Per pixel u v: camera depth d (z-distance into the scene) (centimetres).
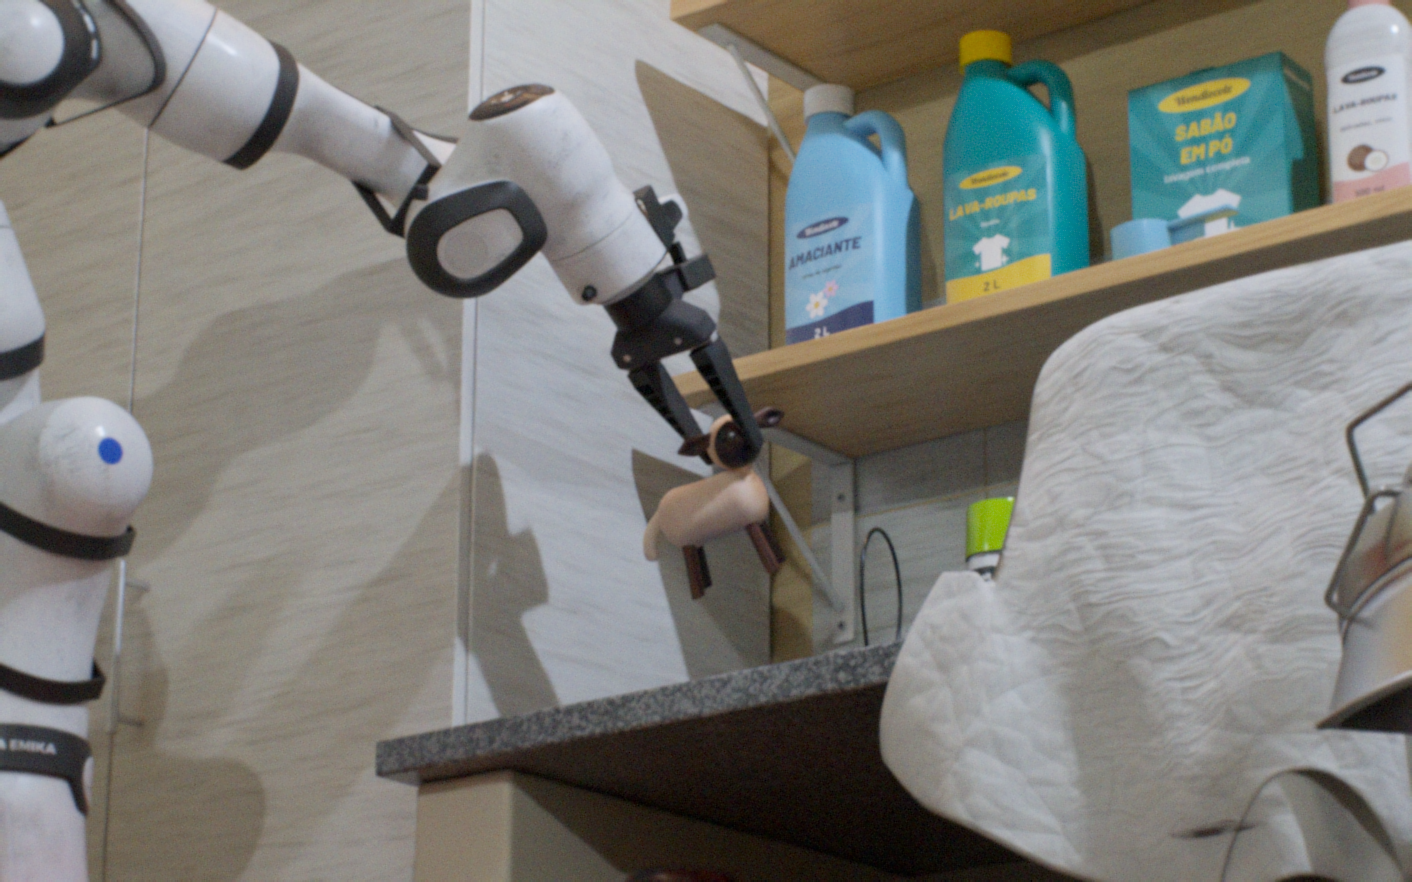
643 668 307.8
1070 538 234.5
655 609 310.9
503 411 299.2
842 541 322.1
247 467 310.0
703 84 333.3
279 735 298.6
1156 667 225.7
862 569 277.0
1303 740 215.3
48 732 249.1
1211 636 224.2
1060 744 230.6
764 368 302.1
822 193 312.7
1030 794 229.6
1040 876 300.0
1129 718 226.7
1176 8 315.1
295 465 306.1
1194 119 294.4
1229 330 234.3
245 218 318.9
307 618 300.2
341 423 303.8
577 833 270.8
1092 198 315.5
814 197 313.2
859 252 308.3
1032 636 233.9
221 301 318.0
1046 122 300.7
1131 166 296.9
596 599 304.4
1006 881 302.0
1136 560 230.4
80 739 251.5
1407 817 212.0
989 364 299.4
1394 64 279.1
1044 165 298.6
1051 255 296.0
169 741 307.1
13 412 261.8
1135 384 237.0
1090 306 285.8
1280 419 230.1
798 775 269.0
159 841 304.5
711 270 285.9
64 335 330.9
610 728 255.9
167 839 304.0
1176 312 237.3
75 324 330.3
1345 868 214.2
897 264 308.7
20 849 244.3
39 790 247.6
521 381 302.0
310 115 277.1
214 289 319.0
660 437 316.6
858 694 244.5
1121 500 233.2
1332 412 225.7
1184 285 281.1
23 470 249.8
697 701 251.4
